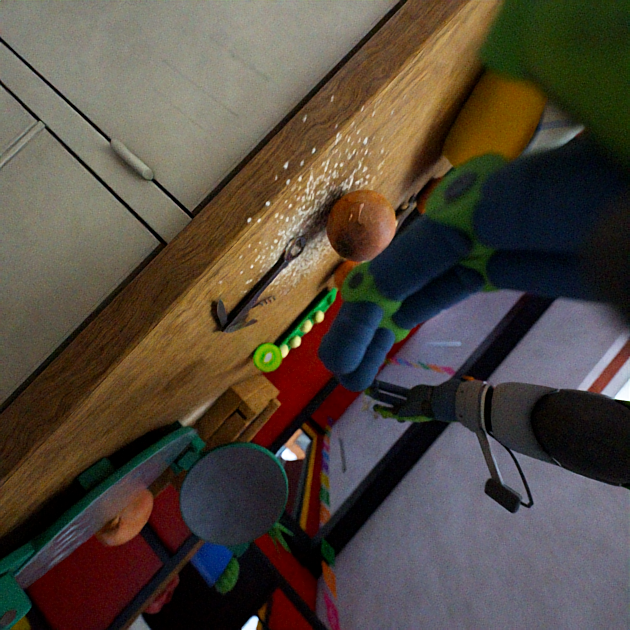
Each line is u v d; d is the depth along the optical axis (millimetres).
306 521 3065
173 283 151
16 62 228
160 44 213
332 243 233
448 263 52
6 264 194
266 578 1132
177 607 1141
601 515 1161
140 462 235
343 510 2599
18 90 222
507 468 1705
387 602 1695
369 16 201
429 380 3722
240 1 213
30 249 194
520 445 218
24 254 194
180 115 201
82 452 191
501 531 1450
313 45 201
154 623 1140
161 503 735
